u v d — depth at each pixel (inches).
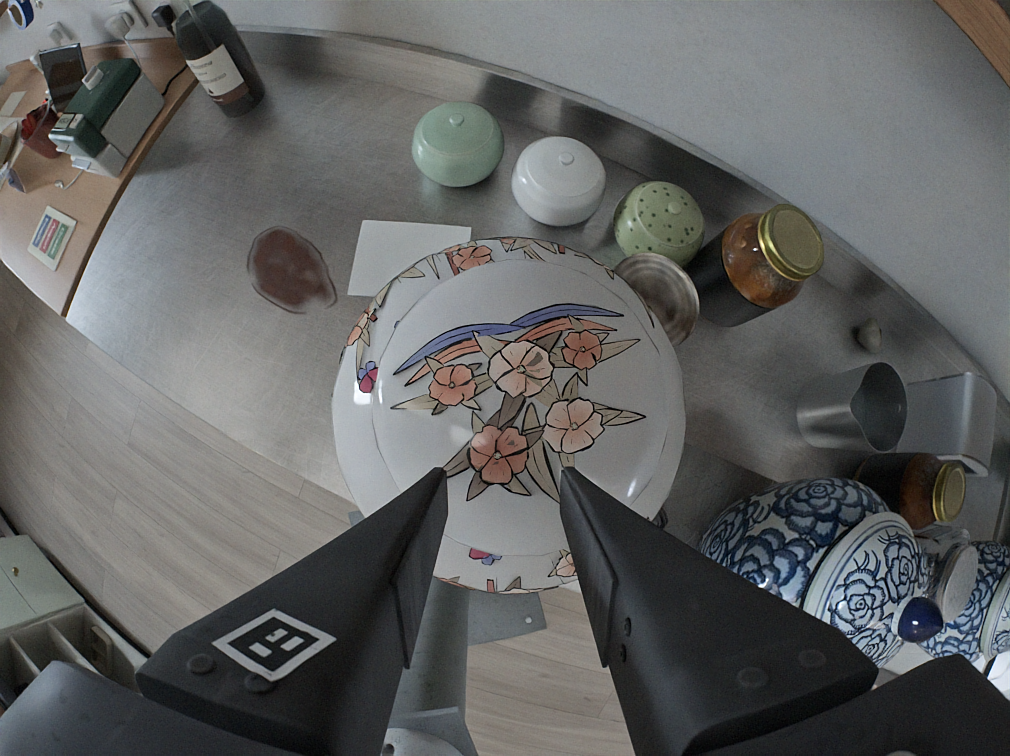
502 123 20.05
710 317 18.47
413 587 3.64
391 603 3.00
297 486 50.38
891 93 9.09
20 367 46.75
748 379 19.35
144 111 17.31
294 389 17.65
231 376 17.45
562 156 16.30
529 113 19.04
